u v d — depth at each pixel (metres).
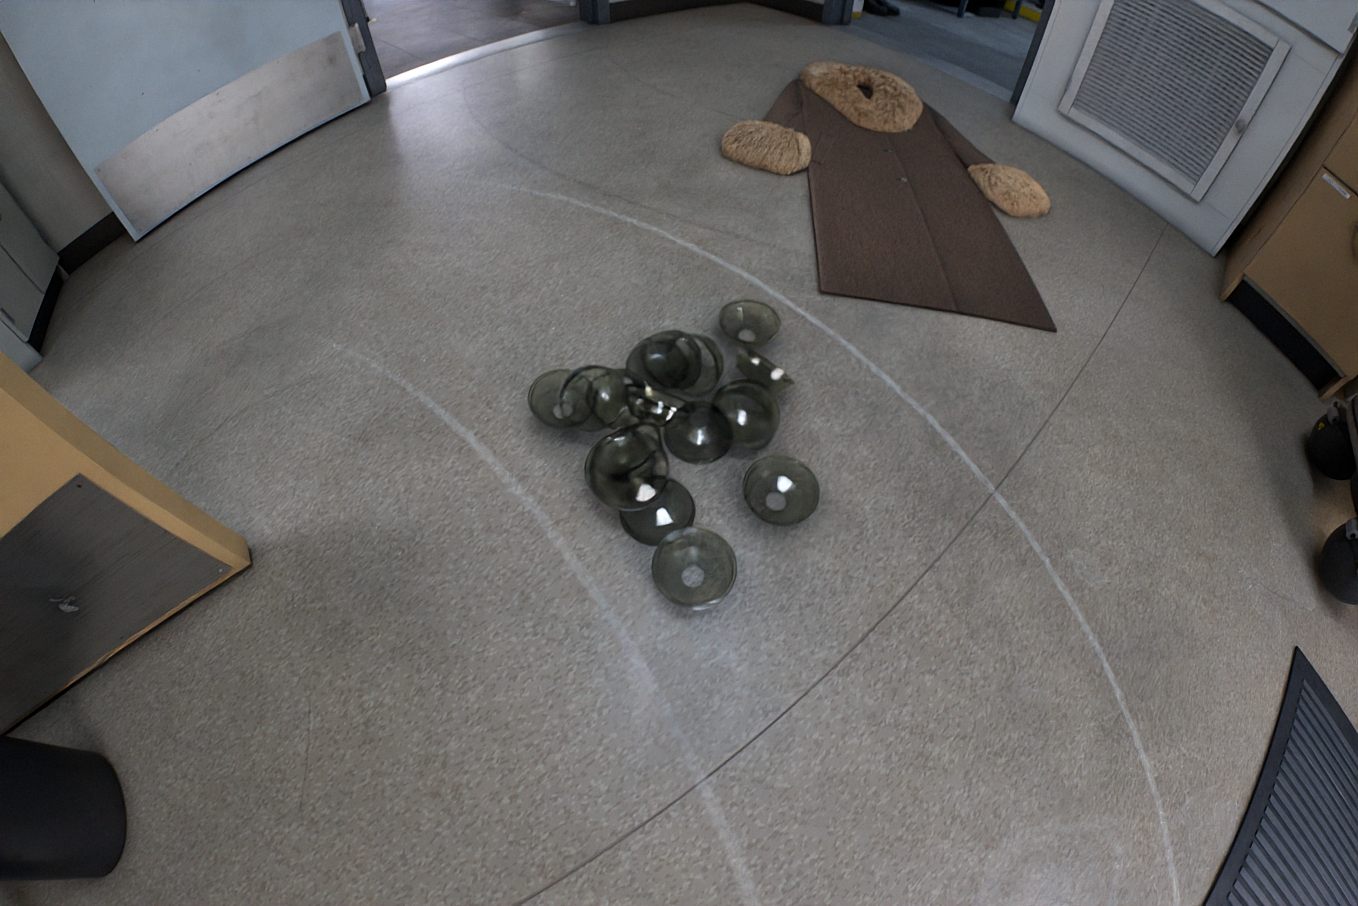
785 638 0.577
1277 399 0.749
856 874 0.422
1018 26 2.687
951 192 1.103
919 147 1.238
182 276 1.057
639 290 0.904
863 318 0.859
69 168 0.996
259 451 0.738
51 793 0.307
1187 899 0.309
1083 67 1.107
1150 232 1.095
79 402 0.830
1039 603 0.573
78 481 0.362
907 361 0.804
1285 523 0.582
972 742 0.488
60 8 0.602
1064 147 1.341
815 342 0.828
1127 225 1.102
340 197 1.176
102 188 1.018
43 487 0.332
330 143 1.405
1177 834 0.365
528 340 0.845
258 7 1.062
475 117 1.390
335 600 0.606
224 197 1.290
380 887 0.414
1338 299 0.608
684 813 0.473
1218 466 0.664
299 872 0.411
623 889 0.427
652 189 1.093
